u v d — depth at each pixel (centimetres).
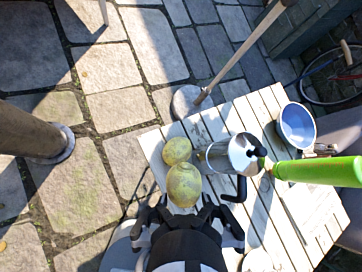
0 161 80.9
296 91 174.4
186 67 131.4
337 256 117.6
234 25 161.6
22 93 89.9
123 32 118.4
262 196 44.0
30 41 96.3
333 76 141.5
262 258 39.4
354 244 72.1
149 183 103.2
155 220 97.8
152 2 132.8
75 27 107.1
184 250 9.7
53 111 93.2
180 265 8.7
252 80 154.5
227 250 37.5
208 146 32.9
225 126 45.3
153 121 112.6
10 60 91.0
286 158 50.0
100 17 114.6
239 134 24.5
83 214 88.2
